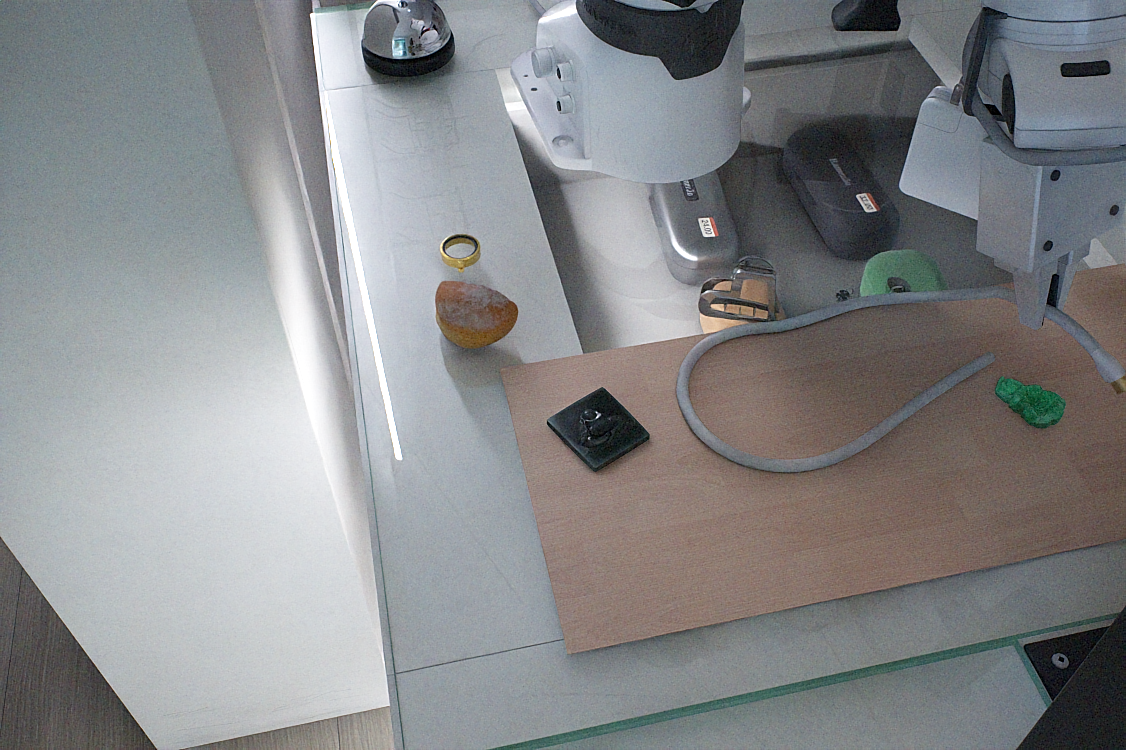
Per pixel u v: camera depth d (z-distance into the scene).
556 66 0.841
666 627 0.594
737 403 0.701
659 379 0.715
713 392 0.707
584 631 0.593
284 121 1.348
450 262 0.785
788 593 0.608
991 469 0.664
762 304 0.753
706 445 0.678
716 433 0.684
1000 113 0.572
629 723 0.559
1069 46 0.520
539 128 0.889
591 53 0.806
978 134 0.770
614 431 0.676
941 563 0.620
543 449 0.677
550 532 0.636
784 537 0.633
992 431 0.684
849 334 0.741
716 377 0.716
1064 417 0.691
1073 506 0.646
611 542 0.631
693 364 0.716
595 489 0.656
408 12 0.932
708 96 0.818
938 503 0.648
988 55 0.557
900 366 0.721
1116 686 0.236
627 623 0.596
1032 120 0.504
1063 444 0.677
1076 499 0.649
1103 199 0.604
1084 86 0.504
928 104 0.777
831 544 0.629
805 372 0.718
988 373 0.716
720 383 0.712
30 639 1.617
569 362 0.725
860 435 0.682
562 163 0.860
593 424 0.678
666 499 0.651
